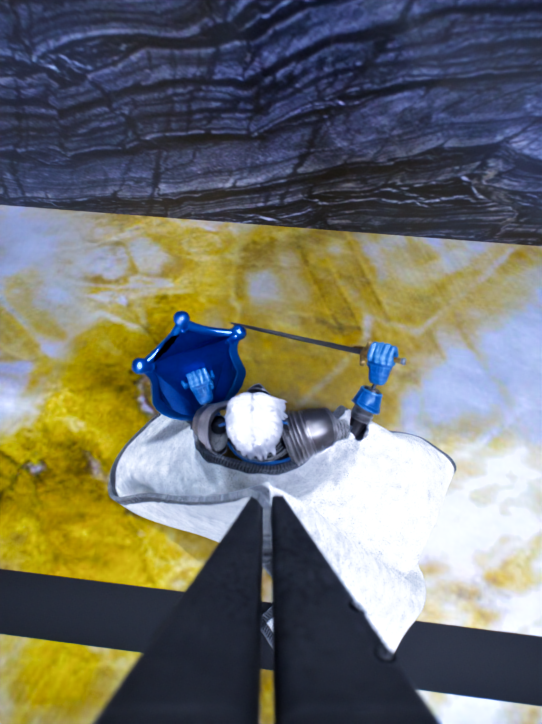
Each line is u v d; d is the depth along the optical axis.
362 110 0.255
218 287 0.349
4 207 0.381
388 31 0.213
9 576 0.282
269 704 0.256
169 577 0.279
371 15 0.207
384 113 0.256
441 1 0.199
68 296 0.350
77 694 0.259
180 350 0.214
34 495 0.299
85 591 0.278
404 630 0.230
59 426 0.314
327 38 0.219
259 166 0.306
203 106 0.265
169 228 0.369
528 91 0.234
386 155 0.285
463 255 0.354
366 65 0.230
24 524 0.292
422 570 0.277
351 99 0.250
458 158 0.281
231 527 0.122
